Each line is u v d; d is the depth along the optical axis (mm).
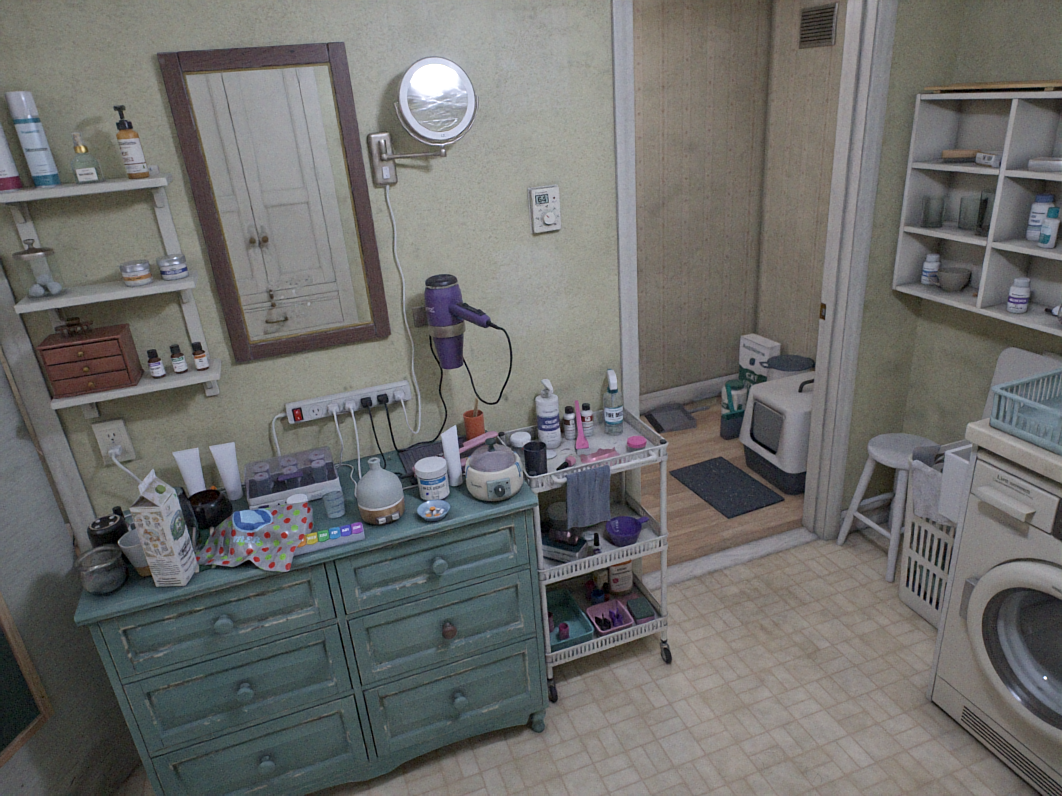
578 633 2377
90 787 2023
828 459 2829
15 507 1786
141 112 1669
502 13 1854
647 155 3639
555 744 2156
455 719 2047
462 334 1965
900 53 2288
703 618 2597
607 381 2350
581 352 2279
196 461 1915
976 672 1999
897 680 2279
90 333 1731
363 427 2122
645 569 2877
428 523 1784
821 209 3549
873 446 2700
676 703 2260
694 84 3591
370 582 1794
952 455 1949
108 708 2081
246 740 1834
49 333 1764
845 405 2725
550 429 2204
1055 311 2143
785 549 2925
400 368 2096
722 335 4183
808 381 3290
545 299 2174
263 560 1678
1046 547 1725
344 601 1787
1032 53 2140
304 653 1807
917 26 2275
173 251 1781
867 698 2224
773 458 3276
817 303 3710
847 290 2552
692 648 2468
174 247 1778
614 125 2052
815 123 3472
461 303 1878
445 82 1767
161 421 1924
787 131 3662
